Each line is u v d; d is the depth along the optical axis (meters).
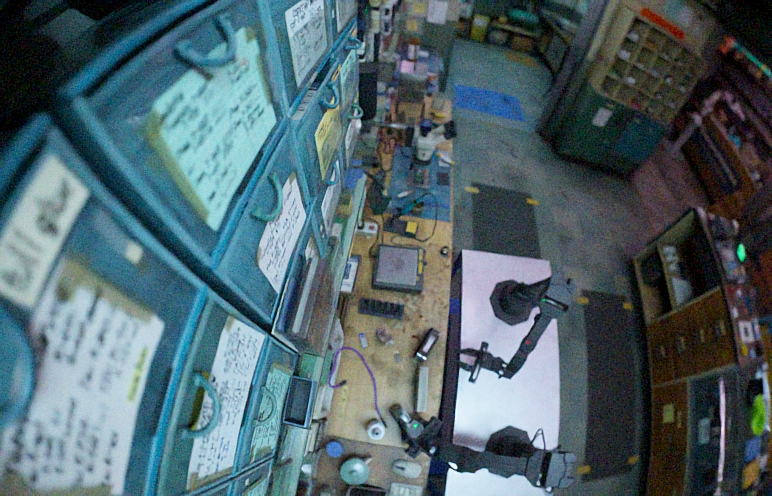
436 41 2.229
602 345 1.723
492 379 1.006
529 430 0.892
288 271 0.395
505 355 1.050
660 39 1.255
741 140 2.550
